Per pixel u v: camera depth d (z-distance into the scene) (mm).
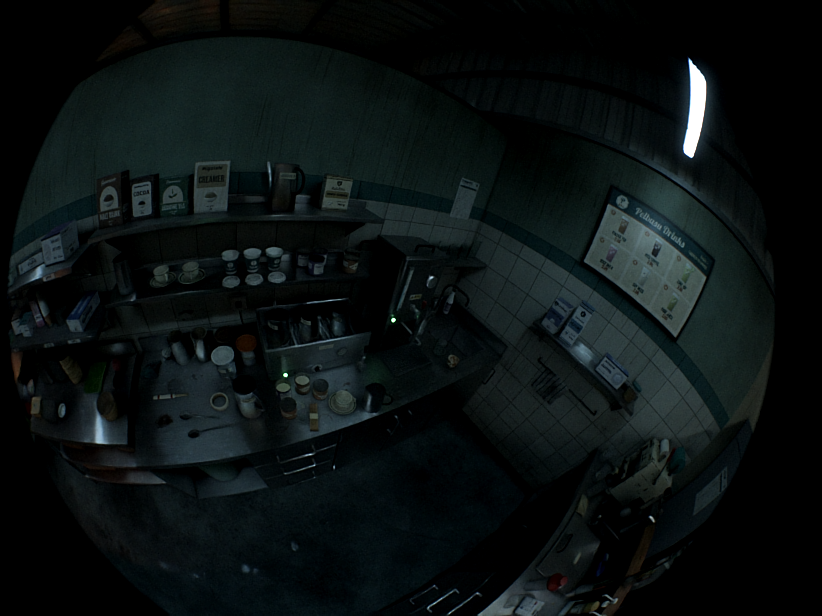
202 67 383
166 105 397
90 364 546
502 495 1504
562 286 1332
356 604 600
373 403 1057
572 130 1005
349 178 956
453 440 1961
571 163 1099
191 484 851
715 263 373
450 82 1721
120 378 653
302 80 666
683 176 457
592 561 340
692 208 459
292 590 588
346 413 1047
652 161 613
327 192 948
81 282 445
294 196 857
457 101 1059
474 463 1776
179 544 486
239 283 891
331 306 1423
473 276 1946
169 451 566
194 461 599
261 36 418
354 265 1175
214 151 669
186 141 563
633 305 926
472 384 1743
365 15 1086
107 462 406
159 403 706
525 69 1102
